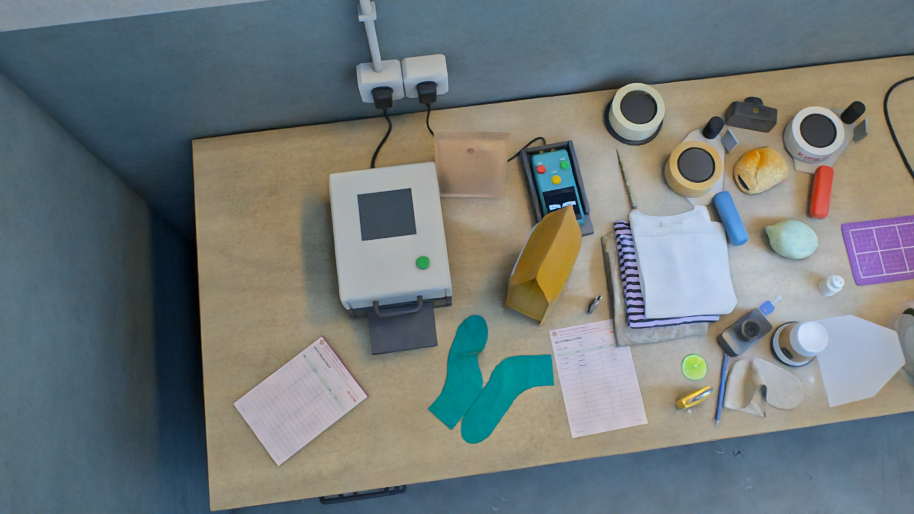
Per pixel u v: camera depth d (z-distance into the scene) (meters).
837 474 2.411
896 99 1.748
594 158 1.701
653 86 1.747
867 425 2.451
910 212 1.680
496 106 1.729
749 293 1.628
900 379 1.586
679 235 1.635
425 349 1.589
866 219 1.674
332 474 1.523
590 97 1.738
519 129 1.716
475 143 1.479
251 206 1.661
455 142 1.481
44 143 1.495
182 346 2.139
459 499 2.377
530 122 1.720
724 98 1.742
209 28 1.332
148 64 1.409
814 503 2.388
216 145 1.696
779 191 1.687
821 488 2.400
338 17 1.353
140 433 1.776
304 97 1.602
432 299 1.544
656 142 1.713
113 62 1.388
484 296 1.619
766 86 1.752
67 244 1.538
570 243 1.395
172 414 1.995
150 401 1.860
